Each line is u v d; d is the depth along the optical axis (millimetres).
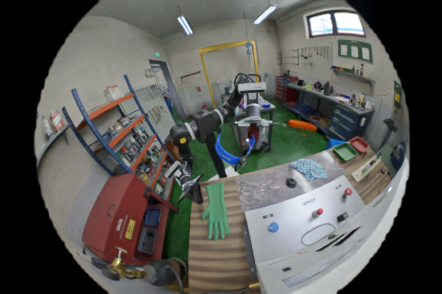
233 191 562
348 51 839
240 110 1461
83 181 530
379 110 669
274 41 2784
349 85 1191
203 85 3687
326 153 581
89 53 489
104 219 438
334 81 1528
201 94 3888
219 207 499
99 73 750
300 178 514
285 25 2044
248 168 1681
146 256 669
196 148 2417
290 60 2698
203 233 409
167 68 2935
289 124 2320
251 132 1840
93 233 321
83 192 494
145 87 1703
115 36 817
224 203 513
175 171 455
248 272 248
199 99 4000
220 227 413
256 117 341
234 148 2145
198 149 2371
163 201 1105
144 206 796
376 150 845
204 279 242
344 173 427
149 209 1128
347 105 1041
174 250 881
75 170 467
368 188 281
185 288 257
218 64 3275
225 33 2625
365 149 429
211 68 3341
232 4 1444
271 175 583
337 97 1313
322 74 1761
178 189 1611
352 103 978
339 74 1326
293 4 1129
